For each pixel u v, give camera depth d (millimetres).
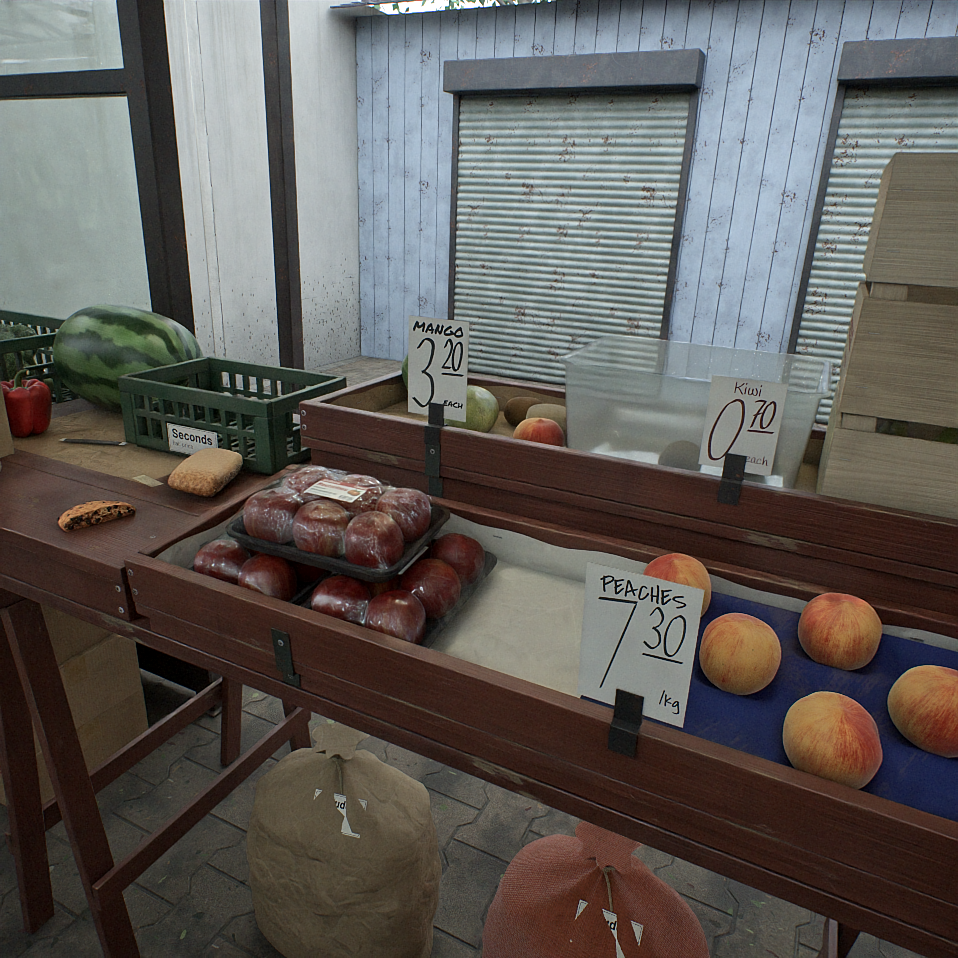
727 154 4712
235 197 4841
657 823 602
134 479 1068
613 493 845
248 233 5006
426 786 1722
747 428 764
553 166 5196
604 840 1030
